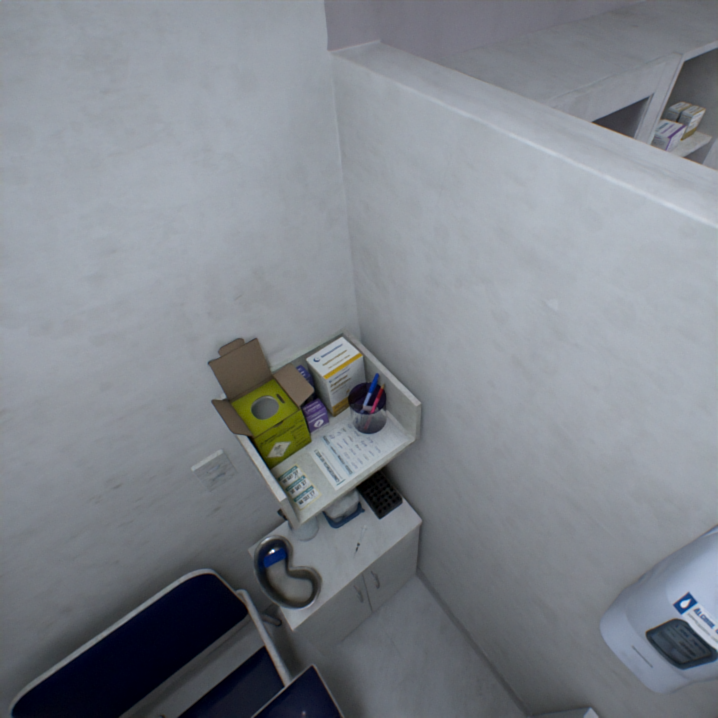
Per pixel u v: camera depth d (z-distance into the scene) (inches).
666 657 22.39
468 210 24.65
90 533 38.98
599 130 20.23
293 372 39.92
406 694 71.60
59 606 42.05
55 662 46.88
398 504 60.29
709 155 51.27
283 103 27.70
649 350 19.82
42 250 24.07
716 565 19.68
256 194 30.13
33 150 21.39
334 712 45.44
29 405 28.68
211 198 28.32
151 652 48.72
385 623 78.10
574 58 32.96
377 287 38.32
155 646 48.62
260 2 23.77
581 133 20.03
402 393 39.36
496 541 45.11
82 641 47.76
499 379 30.37
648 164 18.11
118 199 24.97
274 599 51.94
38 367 27.62
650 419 21.68
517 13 35.27
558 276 21.87
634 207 17.22
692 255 16.38
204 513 48.23
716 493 20.73
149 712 69.92
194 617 50.47
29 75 19.80
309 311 40.13
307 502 38.45
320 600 53.39
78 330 27.86
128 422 34.53
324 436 42.75
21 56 19.30
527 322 25.30
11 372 26.77
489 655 71.10
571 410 26.00
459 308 30.01
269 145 28.70
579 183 18.56
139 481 39.07
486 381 31.80
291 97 27.79
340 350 41.76
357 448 41.90
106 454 34.99
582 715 45.43
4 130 20.33
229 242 30.96
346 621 67.33
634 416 22.40
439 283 30.45
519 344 26.83
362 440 42.46
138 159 24.44
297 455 41.45
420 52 31.76
